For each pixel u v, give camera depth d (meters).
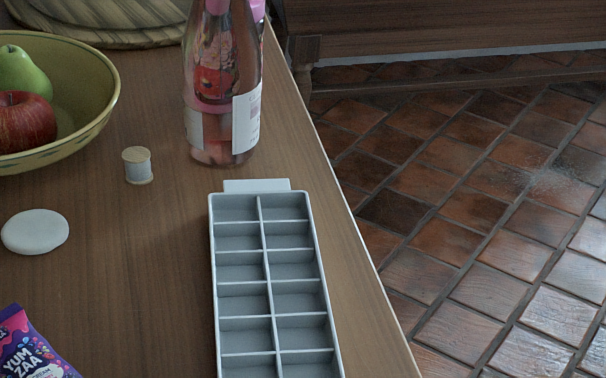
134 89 0.908
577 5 1.870
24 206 0.748
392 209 1.998
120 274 0.688
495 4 1.813
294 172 0.807
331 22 1.771
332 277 0.698
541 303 1.780
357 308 0.672
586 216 2.023
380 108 2.349
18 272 0.683
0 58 0.748
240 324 0.635
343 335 0.649
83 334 0.636
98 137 0.835
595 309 1.774
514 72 2.285
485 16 1.848
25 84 0.766
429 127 2.280
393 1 1.741
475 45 1.942
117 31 0.972
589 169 2.166
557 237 1.951
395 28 1.831
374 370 0.624
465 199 2.043
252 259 0.693
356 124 2.273
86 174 0.788
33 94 0.739
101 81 0.804
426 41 1.899
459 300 1.774
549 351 1.677
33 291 0.668
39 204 0.751
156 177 0.790
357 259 0.717
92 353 0.622
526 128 2.300
